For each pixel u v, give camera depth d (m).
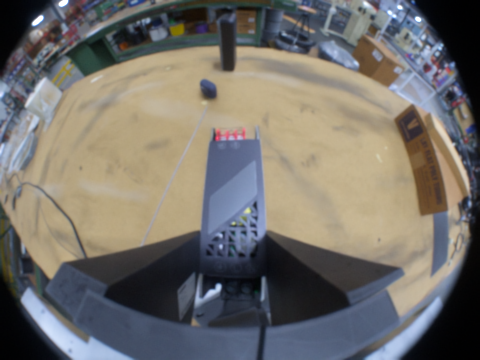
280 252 0.060
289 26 2.185
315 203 0.278
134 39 1.505
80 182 0.308
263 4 0.971
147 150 0.325
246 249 0.096
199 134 0.331
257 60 0.416
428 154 0.212
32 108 0.327
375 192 0.276
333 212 0.270
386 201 0.266
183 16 1.404
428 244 0.201
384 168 0.293
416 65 0.924
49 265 0.223
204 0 0.952
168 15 2.183
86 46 1.162
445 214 0.212
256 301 0.186
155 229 0.272
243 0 0.945
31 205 0.287
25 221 0.263
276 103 0.354
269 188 0.291
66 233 0.263
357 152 0.309
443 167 0.165
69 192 0.300
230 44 0.301
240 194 0.109
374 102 0.368
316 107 0.351
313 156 0.307
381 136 0.324
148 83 0.403
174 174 0.304
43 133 0.421
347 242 0.248
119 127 0.353
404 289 0.176
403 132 0.311
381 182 0.282
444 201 0.146
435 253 0.178
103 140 0.344
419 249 0.205
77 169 0.321
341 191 0.282
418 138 0.247
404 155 0.303
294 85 0.376
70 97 0.456
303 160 0.306
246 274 0.085
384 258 0.222
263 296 0.079
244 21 1.309
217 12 1.325
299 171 0.299
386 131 0.330
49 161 0.342
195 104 0.360
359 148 0.312
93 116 0.381
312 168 0.300
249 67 0.403
